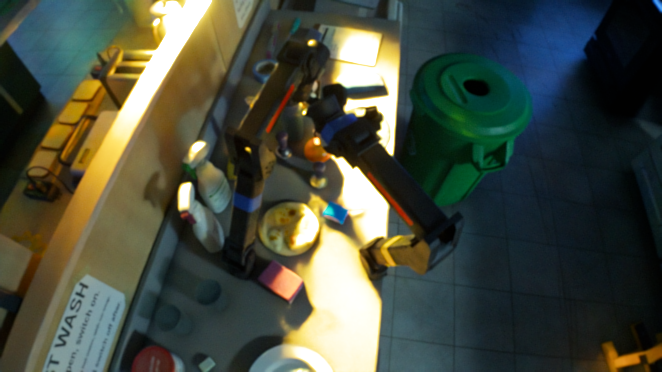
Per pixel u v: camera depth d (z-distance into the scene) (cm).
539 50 286.2
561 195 215.0
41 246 102.6
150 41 151.1
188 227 104.4
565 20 311.8
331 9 172.2
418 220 57.1
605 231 202.4
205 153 89.1
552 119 246.7
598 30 256.7
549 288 186.1
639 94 225.6
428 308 182.1
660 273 188.0
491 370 166.6
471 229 204.0
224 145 119.4
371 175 61.8
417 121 169.3
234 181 112.3
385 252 75.9
